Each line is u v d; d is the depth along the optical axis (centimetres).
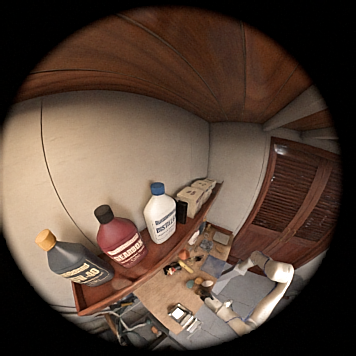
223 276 53.5
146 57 6.1
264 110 18.1
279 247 33.2
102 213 12.7
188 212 40.6
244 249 73.1
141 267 18.5
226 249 59.7
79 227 15.1
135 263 18.8
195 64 8.1
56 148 8.9
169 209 25.6
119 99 16.6
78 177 14.8
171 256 21.1
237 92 14.7
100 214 12.4
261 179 48.6
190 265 52.8
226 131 59.6
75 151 13.0
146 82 14.4
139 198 31.0
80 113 10.8
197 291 27.2
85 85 7.4
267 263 13.1
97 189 19.3
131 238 16.9
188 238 28.1
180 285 35.9
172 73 11.6
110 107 15.9
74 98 7.9
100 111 14.4
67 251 6.2
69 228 12.5
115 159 21.8
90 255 10.5
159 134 31.2
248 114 29.0
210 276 38.9
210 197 55.8
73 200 14.0
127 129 21.9
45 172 7.6
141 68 8.9
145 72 10.4
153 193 23.3
